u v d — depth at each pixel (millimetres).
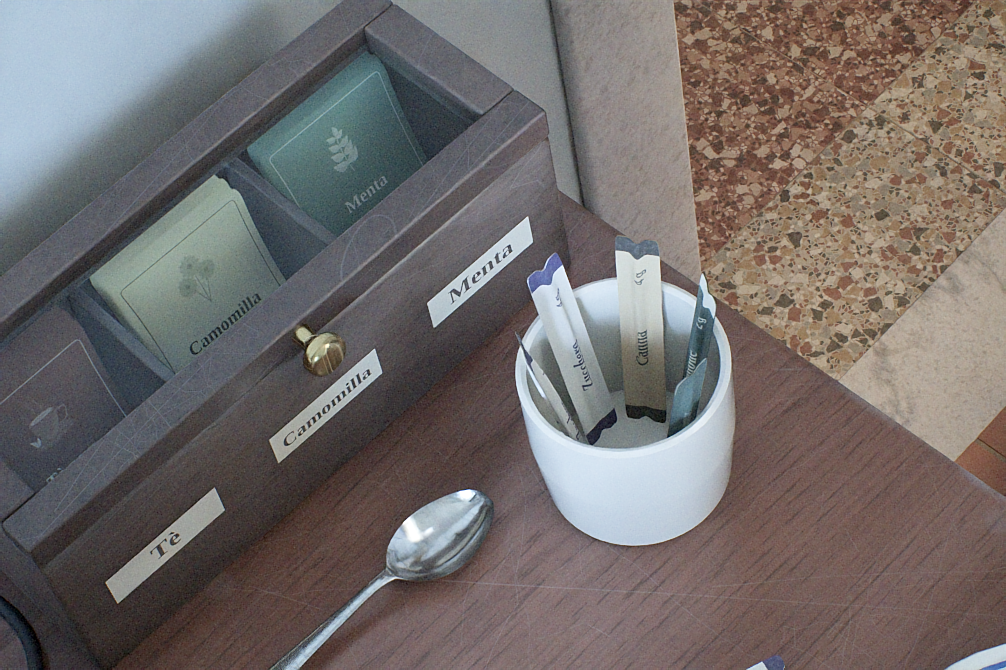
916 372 1942
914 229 2019
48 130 870
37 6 828
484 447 875
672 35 1152
